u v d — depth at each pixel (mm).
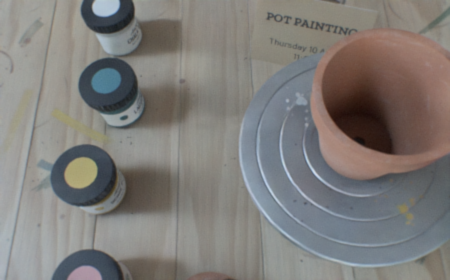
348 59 291
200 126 486
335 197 329
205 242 431
